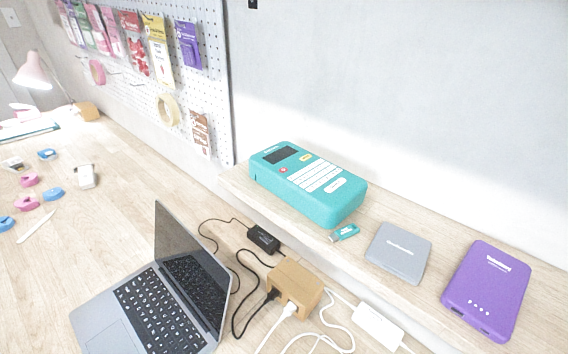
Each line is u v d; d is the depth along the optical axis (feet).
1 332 1.967
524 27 0.955
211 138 2.673
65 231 2.768
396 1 1.183
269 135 2.161
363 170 1.688
